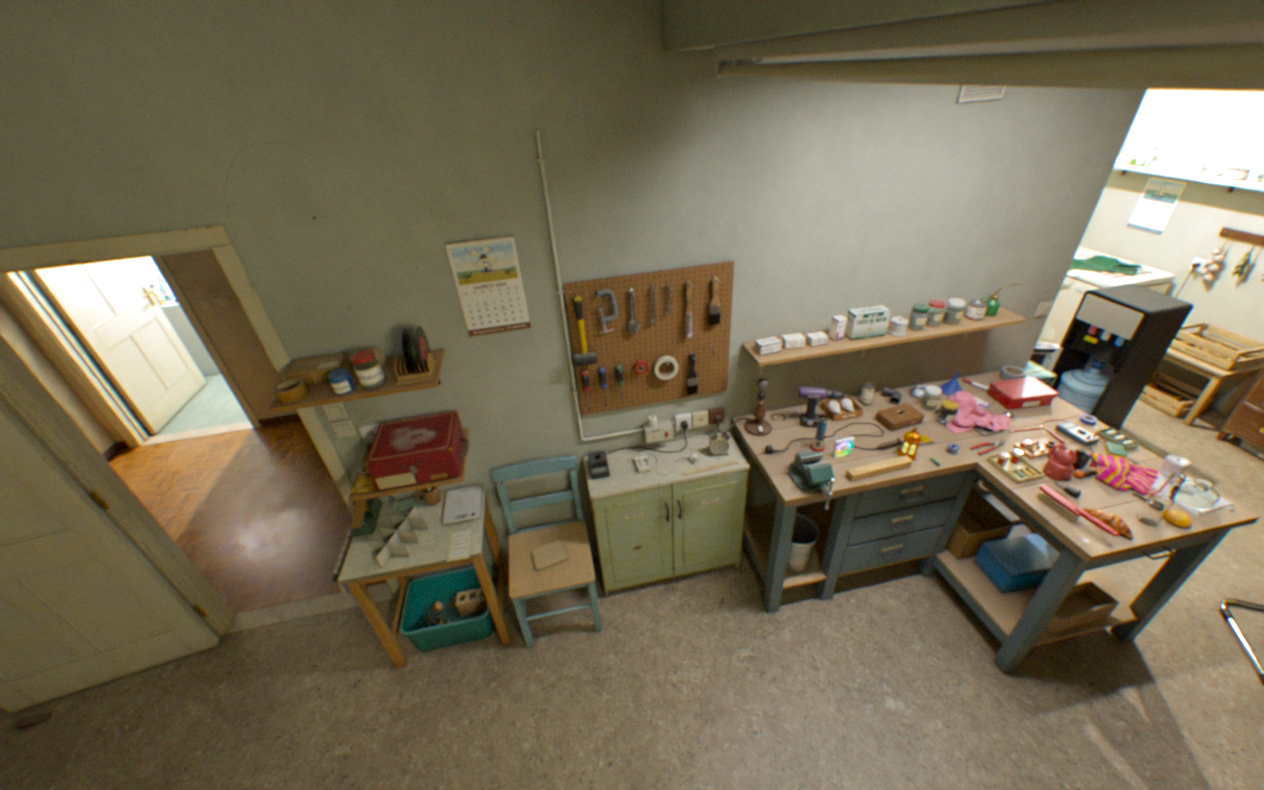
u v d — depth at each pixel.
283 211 1.723
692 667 2.416
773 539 2.367
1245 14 0.409
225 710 2.391
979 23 0.638
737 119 1.854
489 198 1.830
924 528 2.490
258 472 3.878
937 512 2.439
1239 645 2.335
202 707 2.410
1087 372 3.478
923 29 0.724
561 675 2.425
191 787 2.133
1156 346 3.153
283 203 1.710
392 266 1.889
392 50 1.550
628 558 2.599
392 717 2.315
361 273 1.881
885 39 0.799
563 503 2.714
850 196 2.102
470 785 2.073
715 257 2.128
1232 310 3.572
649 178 1.903
